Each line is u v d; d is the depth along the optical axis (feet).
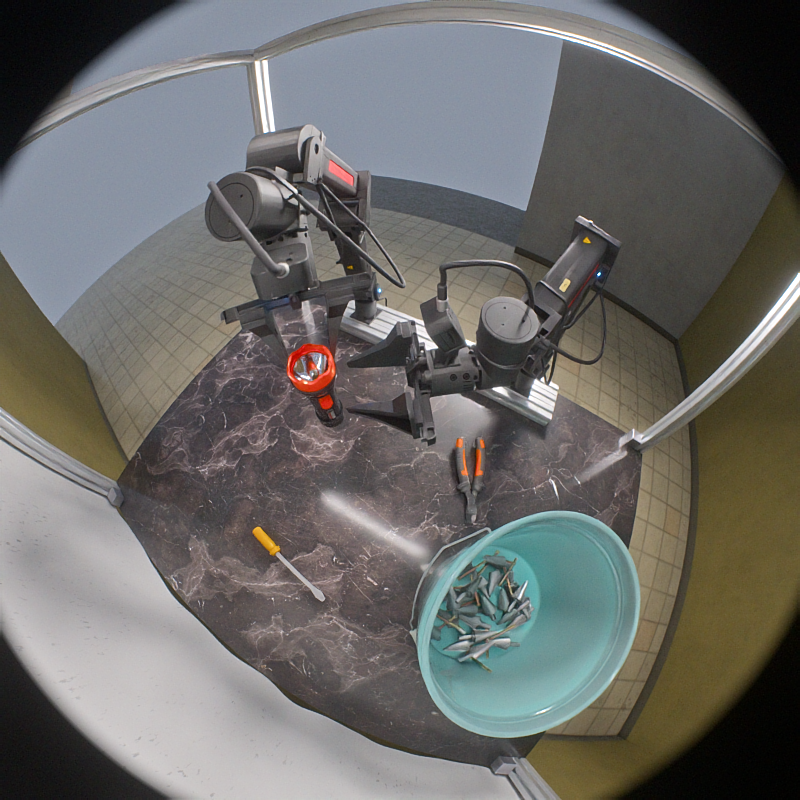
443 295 0.770
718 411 3.804
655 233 4.822
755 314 2.543
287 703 0.993
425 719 1.007
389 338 1.157
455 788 0.458
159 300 7.240
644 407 5.276
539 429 2.175
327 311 0.987
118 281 8.706
